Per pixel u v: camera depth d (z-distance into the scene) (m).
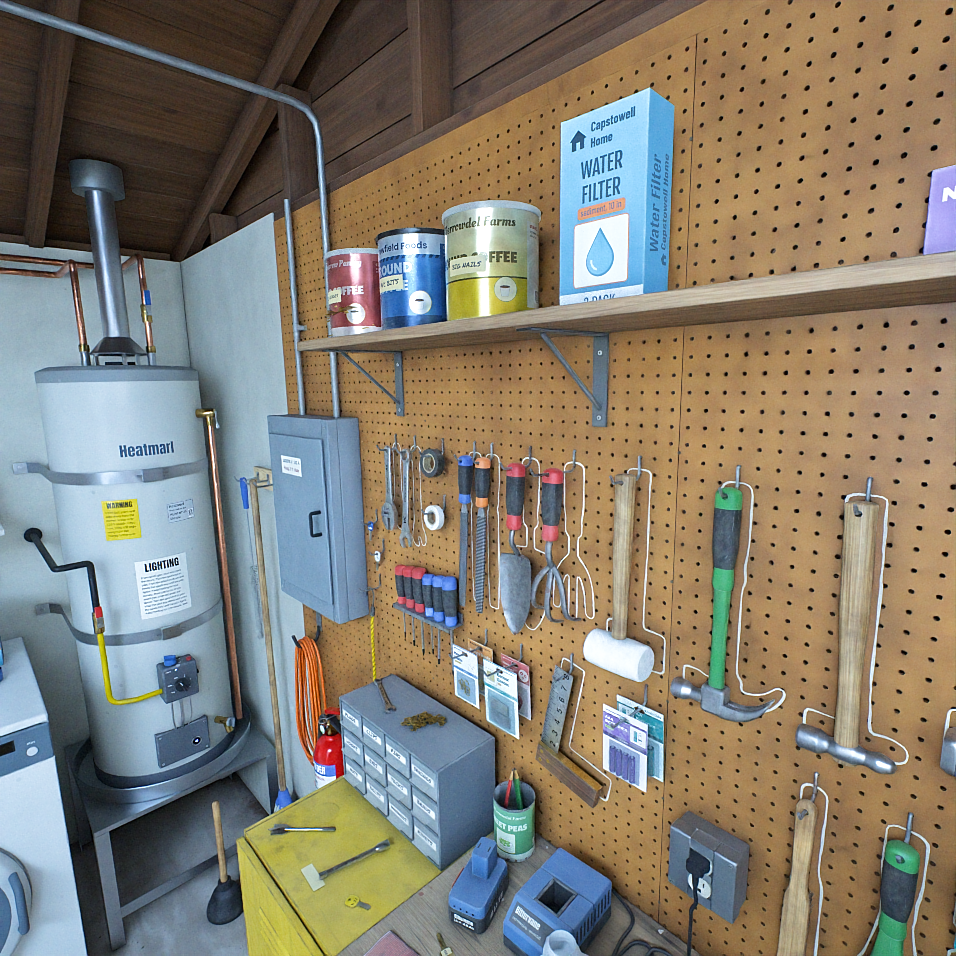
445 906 1.025
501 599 1.105
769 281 0.523
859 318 0.658
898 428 0.645
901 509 0.653
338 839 1.231
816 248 0.681
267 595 1.960
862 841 0.731
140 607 1.877
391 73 1.350
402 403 1.329
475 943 0.957
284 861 1.177
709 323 0.780
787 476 0.738
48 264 2.020
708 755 0.875
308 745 2.025
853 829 0.737
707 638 0.850
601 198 0.755
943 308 0.603
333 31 1.498
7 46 1.389
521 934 0.917
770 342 0.732
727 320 0.743
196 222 2.153
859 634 0.665
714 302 0.563
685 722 0.897
